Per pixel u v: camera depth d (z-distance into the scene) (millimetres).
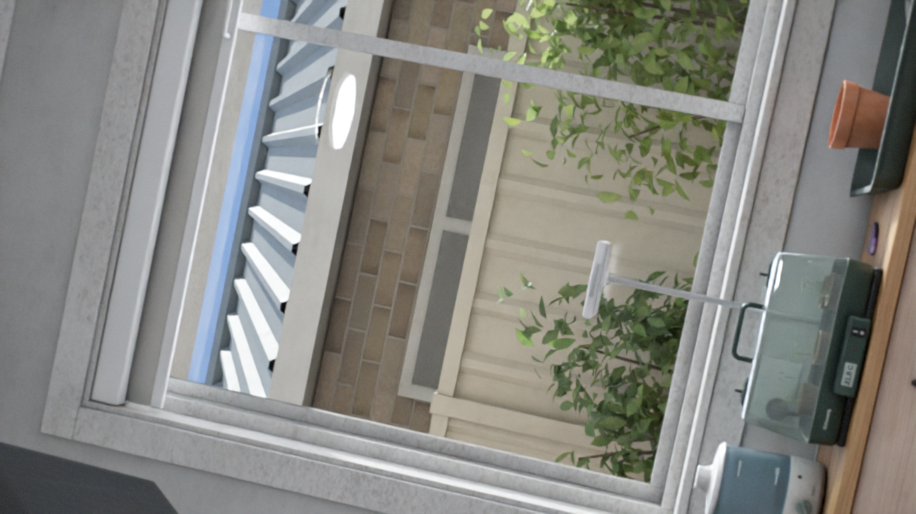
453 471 2679
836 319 2171
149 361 2728
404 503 2596
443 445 2729
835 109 2374
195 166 2708
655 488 2668
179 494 2674
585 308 2278
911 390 2147
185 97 2709
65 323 2690
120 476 113
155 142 2675
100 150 2675
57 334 2706
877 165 2156
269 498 2647
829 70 2481
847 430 2178
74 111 2694
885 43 2413
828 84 2481
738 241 2487
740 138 2591
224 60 2689
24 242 2713
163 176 2679
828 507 2215
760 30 2593
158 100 2673
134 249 2684
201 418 2753
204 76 2702
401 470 2635
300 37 2725
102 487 110
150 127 2676
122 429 2676
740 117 2601
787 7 2469
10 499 101
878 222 2331
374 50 2704
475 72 2676
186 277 2708
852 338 2150
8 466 105
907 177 2128
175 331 2712
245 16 2741
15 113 2712
